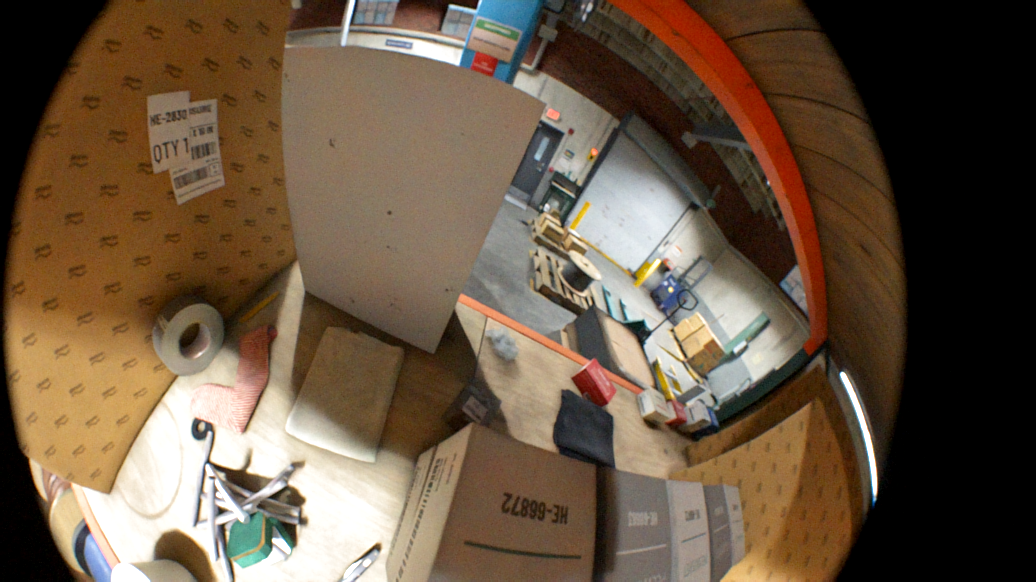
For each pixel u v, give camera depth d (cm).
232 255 32.1
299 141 24.4
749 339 260.2
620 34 185.0
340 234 35.1
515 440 18.6
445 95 18.6
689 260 460.0
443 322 43.4
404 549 17.3
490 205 26.3
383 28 309.3
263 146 28.1
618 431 55.3
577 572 11.3
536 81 350.1
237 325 36.4
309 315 46.0
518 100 17.4
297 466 27.4
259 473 23.6
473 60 101.6
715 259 412.9
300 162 26.9
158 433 15.9
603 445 46.9
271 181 34.4
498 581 10.4
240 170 25.9
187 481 15.6
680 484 19.7
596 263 471.0
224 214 26.6
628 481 18.5
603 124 361.1
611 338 168.9
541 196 530.4
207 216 23.1
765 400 43.0
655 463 50.9
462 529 12.5
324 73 17.5
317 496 25.9
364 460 31.9
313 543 20.9
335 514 25.2
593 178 447.3
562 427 48.7
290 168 27.8
